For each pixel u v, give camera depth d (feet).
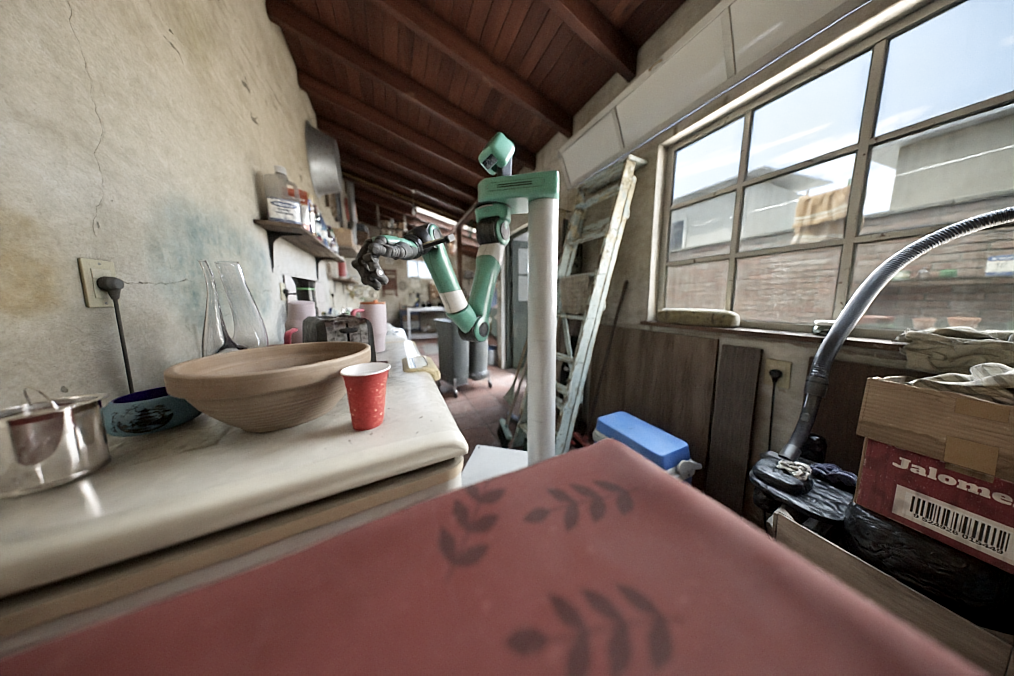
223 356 1.659
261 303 4.559
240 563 1.029
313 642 0.475
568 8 4.548
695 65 4.237
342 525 1.172
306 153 7.818
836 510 2.301
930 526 1.888
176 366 1.361
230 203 3.868
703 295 13.286
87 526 0.895
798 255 10.305
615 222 5.038
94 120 2.170
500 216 3.167
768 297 11.108
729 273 4.309
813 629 0.489
